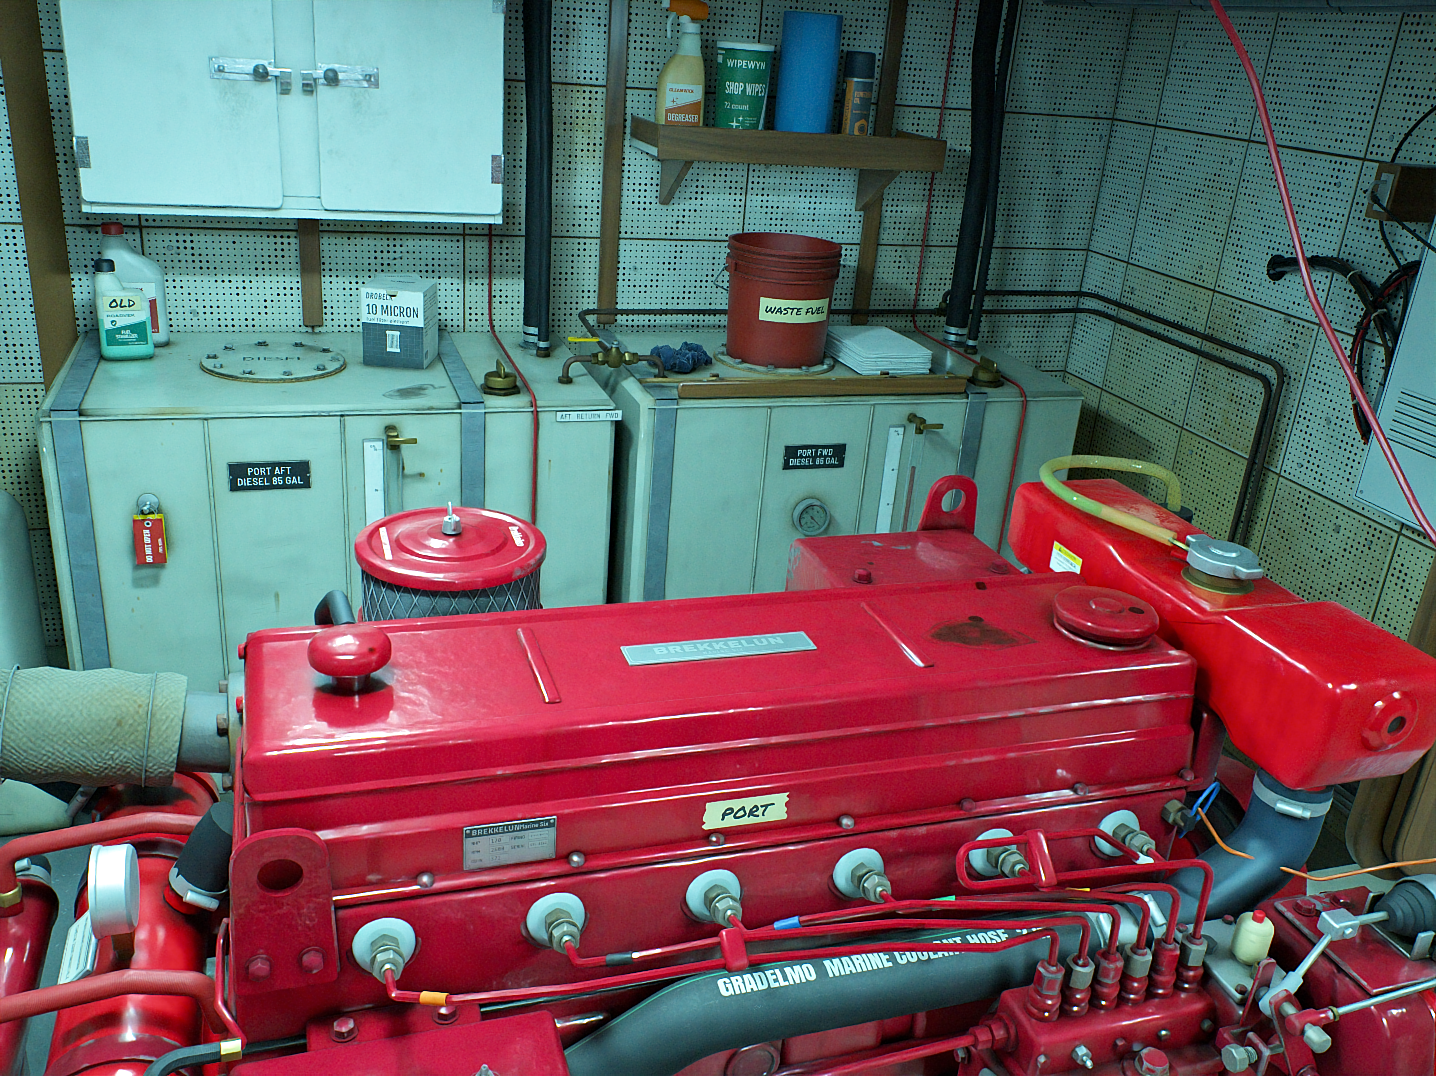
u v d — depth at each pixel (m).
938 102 2.772
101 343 2.221
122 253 2.263
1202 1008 0.960
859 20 2.645
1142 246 2.850
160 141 2.051
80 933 0.974
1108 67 2.870
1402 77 2.172
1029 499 1.336
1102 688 1.035
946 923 0.876
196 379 2.168
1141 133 2.832
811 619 1.081
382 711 0.888
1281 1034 0.901
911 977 0.959
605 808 0.905
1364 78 2.247
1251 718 1.040
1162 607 1.139
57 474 1.993
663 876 0.930
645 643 1.016
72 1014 0.896
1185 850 1.276
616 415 2.255
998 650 1.054
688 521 2.389
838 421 2.407
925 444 2.491
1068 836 0.930
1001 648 1.056
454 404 2.163
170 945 0.965
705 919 0.947
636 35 2.514
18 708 1.031
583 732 0.892
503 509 2.259
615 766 0.907
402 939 0.869
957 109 2.798
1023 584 1.185
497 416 2.187
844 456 2.440
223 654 2.197
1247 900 1.043
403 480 2.179
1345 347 2.320
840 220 2.809
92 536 2.045
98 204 2.075
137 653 2.149
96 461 2.005
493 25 2.141
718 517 2.407
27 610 2.332
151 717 1.067
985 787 1.017
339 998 0.880
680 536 2.397
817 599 1.117
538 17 2.353
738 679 0.972
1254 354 2.493
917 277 2.910
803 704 0.946
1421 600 1.471
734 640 1.028
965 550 1.322
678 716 0.914
